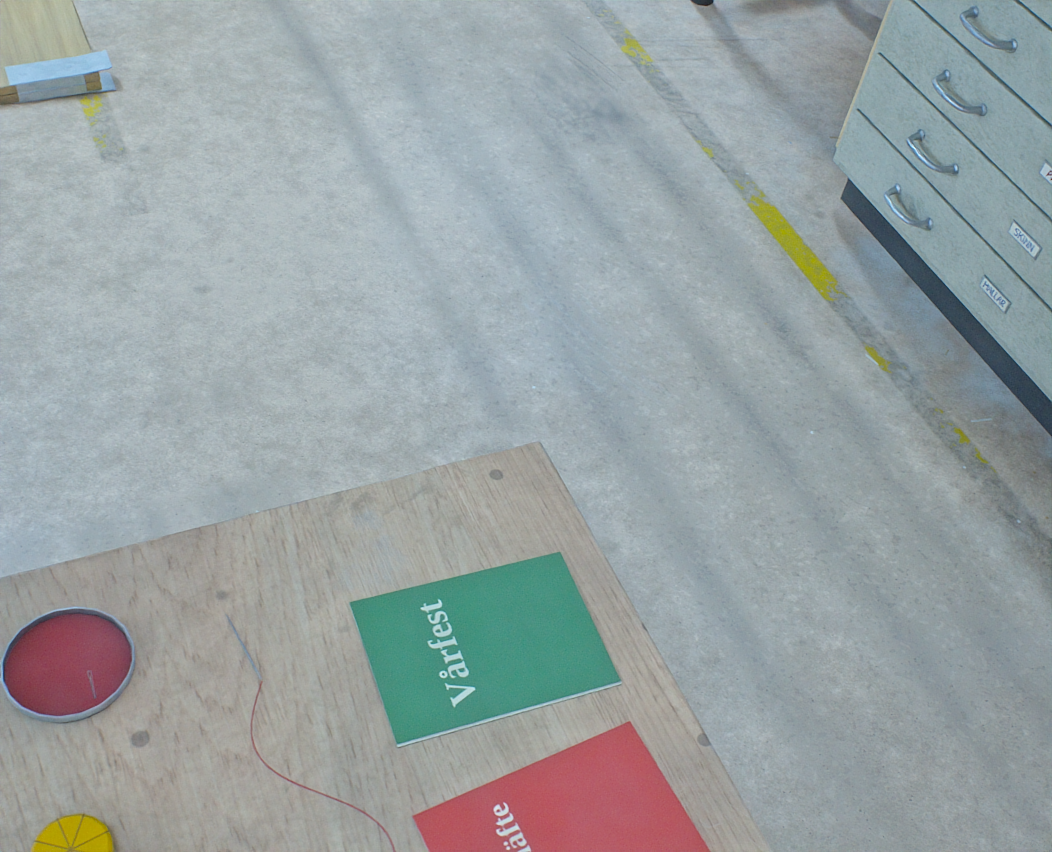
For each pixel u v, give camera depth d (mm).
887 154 2325
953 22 2103
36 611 785
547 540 873
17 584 796
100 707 741
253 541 841
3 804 702
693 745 782
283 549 839
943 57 2142
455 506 882
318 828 716
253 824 713
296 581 824
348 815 723
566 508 894
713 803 758
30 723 735
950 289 2276
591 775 758
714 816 752
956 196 2187
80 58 2472
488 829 727
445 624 815
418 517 872
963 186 2166
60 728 736
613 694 799
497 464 913
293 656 787
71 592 797
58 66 2449
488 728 772
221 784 726
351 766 744
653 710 795
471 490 894
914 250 2401
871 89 2326
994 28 2025
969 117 2118
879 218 2473
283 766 738
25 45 2486
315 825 717
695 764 774
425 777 745
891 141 2308
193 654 779
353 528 858
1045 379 2093
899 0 2208
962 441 2152
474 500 888
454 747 760
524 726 776
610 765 764
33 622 772
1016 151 2040
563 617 830
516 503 891
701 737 786
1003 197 2088
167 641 783
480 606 828
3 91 2401
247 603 808
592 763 763
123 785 718
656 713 794
